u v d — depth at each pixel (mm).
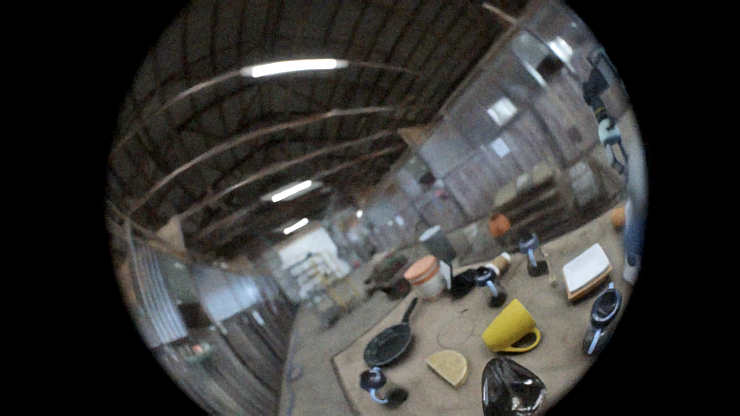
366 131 6545
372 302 2963
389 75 4335
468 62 4138
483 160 2627
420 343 388
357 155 7845
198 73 1217
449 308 476
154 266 459
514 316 190
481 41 3193
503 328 192
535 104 1507
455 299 502
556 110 1248
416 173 4045
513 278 364
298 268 7841
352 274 7877
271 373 1128
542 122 1546
